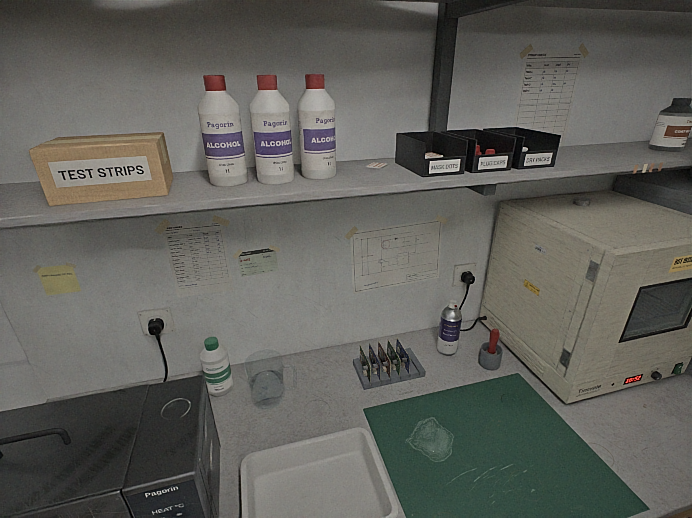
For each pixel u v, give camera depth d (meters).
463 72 1.073
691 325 1.016
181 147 0.960
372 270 1.179
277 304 1.140
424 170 0.848
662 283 0.901
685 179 1.207
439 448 0.915
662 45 1.209
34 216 0.646
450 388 1.088
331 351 1.239
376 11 0.948
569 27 1.101
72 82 0.845
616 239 0.894
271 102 0.744
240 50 0.905
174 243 0.979
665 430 0.957
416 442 0.930
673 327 1.001
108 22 0.818
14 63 0.805
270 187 0.791
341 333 1.254
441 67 0.991
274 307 1.142
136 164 0.706
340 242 1.109
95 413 0.713
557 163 0.973
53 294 0.951
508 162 0.899
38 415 0.710
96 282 0.968
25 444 0.654
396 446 0.920
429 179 0.839
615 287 0.863
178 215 0.953
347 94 1.013
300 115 0.801
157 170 0.722
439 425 0.974
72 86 0.848
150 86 0.887
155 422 0.698
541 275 1.038
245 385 1.107
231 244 1.022
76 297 0.971
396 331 1.315
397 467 0.871
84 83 0.851
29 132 0.862
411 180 0.833
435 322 1.347
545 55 1.116
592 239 0.896
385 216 1.113
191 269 1.020
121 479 0.596
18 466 0.617
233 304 1.101
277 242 1.056
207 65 0.900
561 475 0.851
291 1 0.891
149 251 0.971
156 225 0.949
